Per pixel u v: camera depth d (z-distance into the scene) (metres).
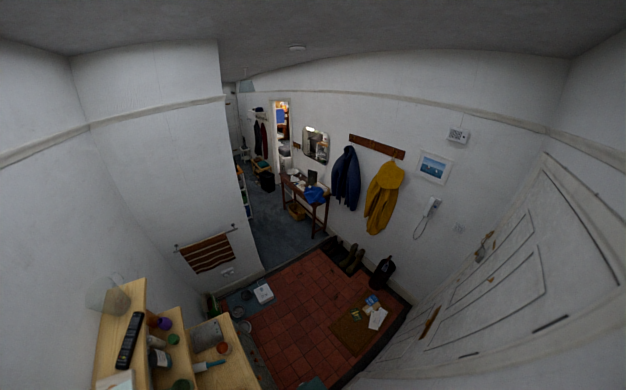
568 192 0.215
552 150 0.363
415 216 1.320
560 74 0.313
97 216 0.519
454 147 0.927
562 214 0.223
